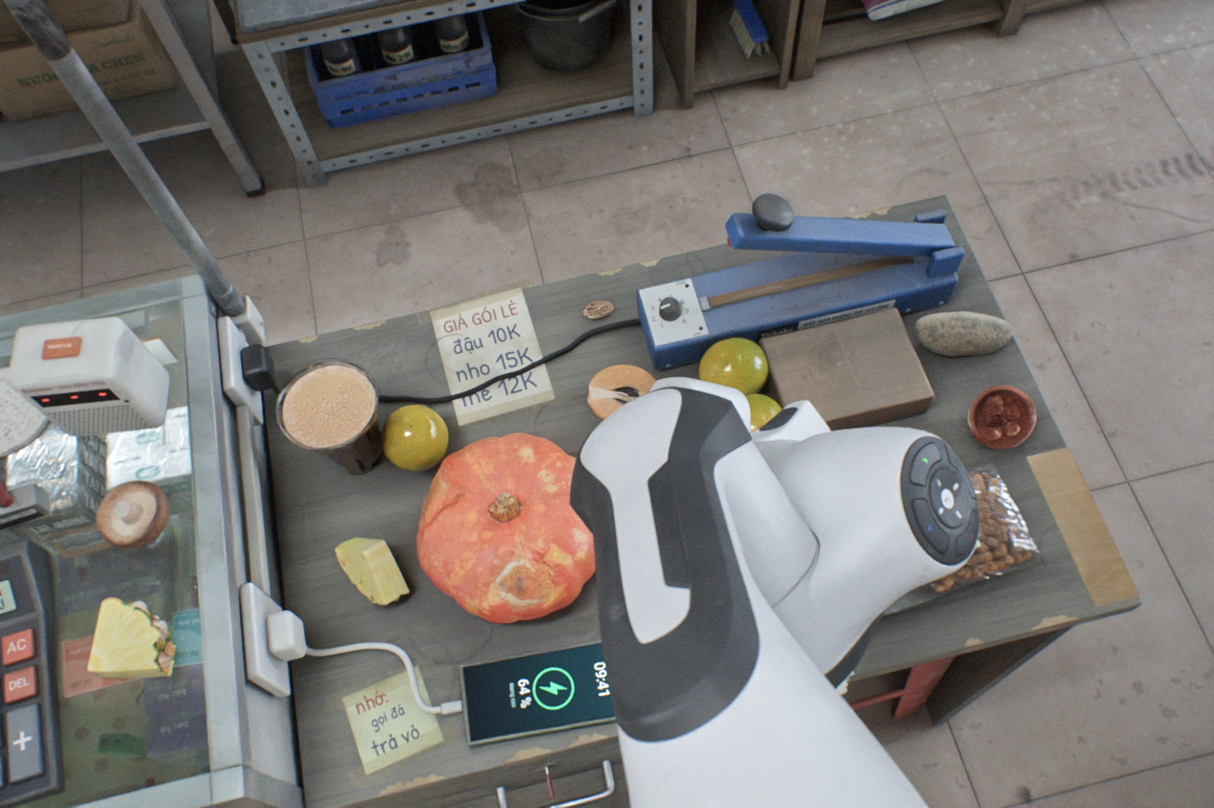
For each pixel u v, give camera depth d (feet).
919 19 7.526
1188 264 6.744
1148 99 7.357
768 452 2.122
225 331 3.421
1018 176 7.114
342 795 3.159
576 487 1.776
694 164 7.285
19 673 2.759
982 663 4.619
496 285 6.915
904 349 3.592
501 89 7.325
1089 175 7.091
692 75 7.216
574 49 7.129
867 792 1.103
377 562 3.299
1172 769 5.404
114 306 3.386
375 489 3.600
